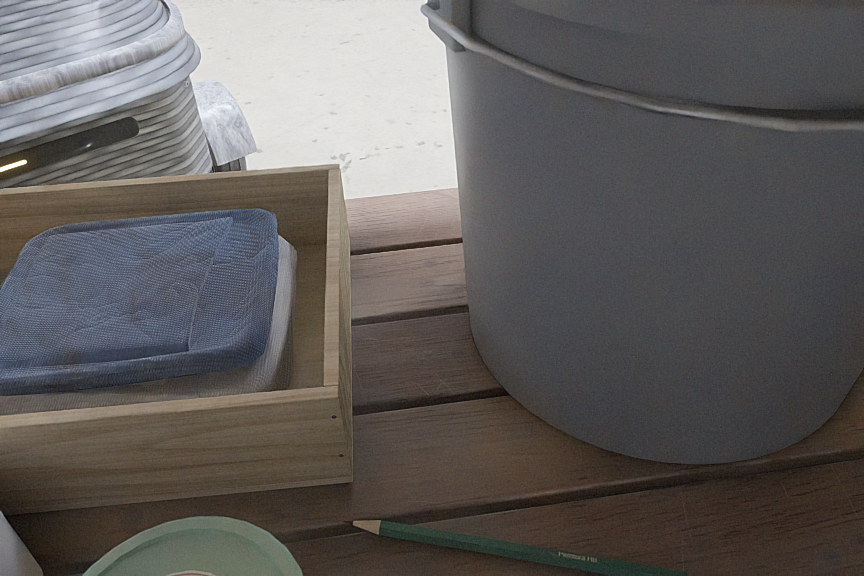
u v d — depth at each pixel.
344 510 0.392
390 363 0.473
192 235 0.483
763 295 0.313
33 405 0.402
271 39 1.402
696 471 0.405
